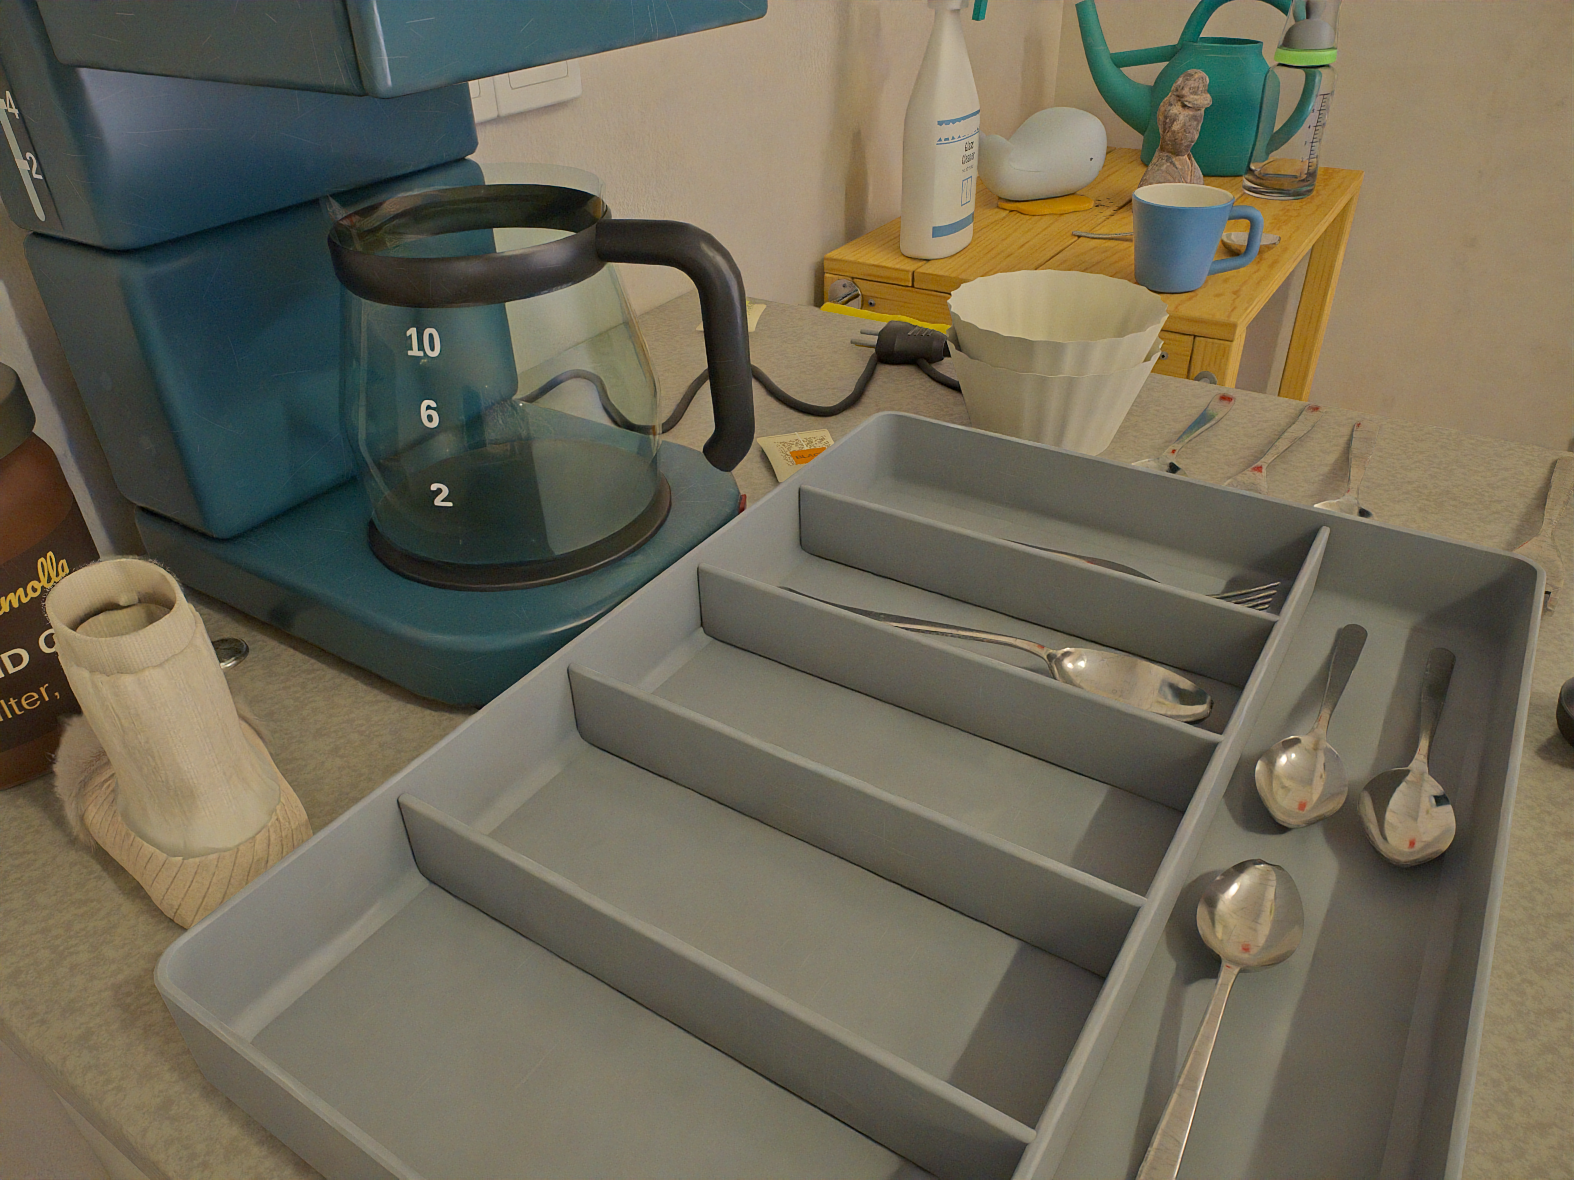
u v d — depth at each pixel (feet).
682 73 2.591
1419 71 3.817
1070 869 1.019
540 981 1.071
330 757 1.372
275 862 1.130
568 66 2.239
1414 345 4.229
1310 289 4.064
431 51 0.971
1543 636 1.502
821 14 2.993
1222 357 2.764
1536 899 1.132
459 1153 0.929
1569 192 3.748
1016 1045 0.998
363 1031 1.030
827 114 3.154
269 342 1.504
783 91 2.946
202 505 1.511
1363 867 1.158
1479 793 1.219
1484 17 3.652
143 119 1.290
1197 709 1.332
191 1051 0.967
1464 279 4.036
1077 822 1.224
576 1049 1.008
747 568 1.598
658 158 2.604
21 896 1.198
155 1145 0.958
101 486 1.727
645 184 2.591
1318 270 4.019
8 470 1.247
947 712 1.354
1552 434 4.116
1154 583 1.409
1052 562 1.473
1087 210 3.575
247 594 1.558
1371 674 1.424
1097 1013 0.892
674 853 1.204
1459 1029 0.883
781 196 3.076
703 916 1.131
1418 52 3.793
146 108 1.289
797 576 1.661
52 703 1.328
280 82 1.009
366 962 1.096
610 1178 0.908
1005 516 1.784
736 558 1.564
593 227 1.336
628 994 1.047
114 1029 1.055
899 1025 1.019
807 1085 0.943
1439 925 1.089
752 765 1.196
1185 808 1.224
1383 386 4.358
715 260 1.322
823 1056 0.906
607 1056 1.001
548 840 1.226
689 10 1.234
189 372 1.422
